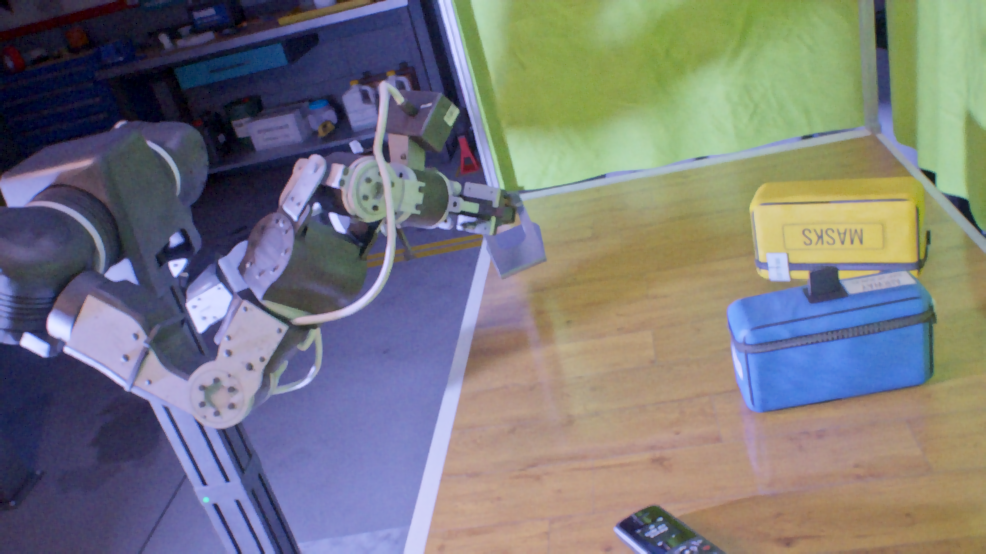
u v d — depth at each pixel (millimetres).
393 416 2567
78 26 5075
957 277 1075
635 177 1638
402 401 2629
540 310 1259
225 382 745
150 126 1026
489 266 1436
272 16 4705
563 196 1634
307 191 719
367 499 2249
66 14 5046
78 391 3236
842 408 910
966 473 790
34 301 753
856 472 824
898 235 1003
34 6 4978
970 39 1120
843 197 1019
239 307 736
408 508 2177
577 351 1136
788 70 1565
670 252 1323
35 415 3145
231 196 5059
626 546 812
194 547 2246
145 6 4962
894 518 764
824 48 1541
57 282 753
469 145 4597
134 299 773
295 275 726
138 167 905
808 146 1561
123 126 1032
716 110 1599
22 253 733
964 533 732
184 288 1177
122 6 5002
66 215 807
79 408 3110
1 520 2581
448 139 5020
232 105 4992
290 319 762
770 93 1584
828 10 1508
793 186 1074
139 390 759
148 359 755
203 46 4363
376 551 1371
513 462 963
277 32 4304
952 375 915
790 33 1535
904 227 996
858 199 1010
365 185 721
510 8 1550
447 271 3391
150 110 5146
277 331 734
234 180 5358
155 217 919
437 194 798
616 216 1492
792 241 1065
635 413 988
